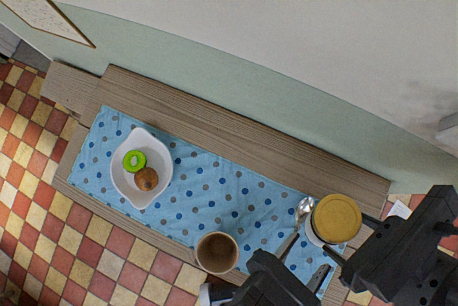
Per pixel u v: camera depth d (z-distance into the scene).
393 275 0.193
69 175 0.634
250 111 0.583
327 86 0.334
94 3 0.367
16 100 1.637
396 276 0.193
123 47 0.519
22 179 1.542
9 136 1.597
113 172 0.603
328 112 0.407
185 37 0.372
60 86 0.909
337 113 0.395
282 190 0.601
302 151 0.613
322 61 0.286
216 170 0.616
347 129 0.434
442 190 0.212
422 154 0.377
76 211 1.489
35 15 0.507
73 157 0.642
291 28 0.255
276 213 0.594
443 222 0.194
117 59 0.622
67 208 1.495
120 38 0.475
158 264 1.419
